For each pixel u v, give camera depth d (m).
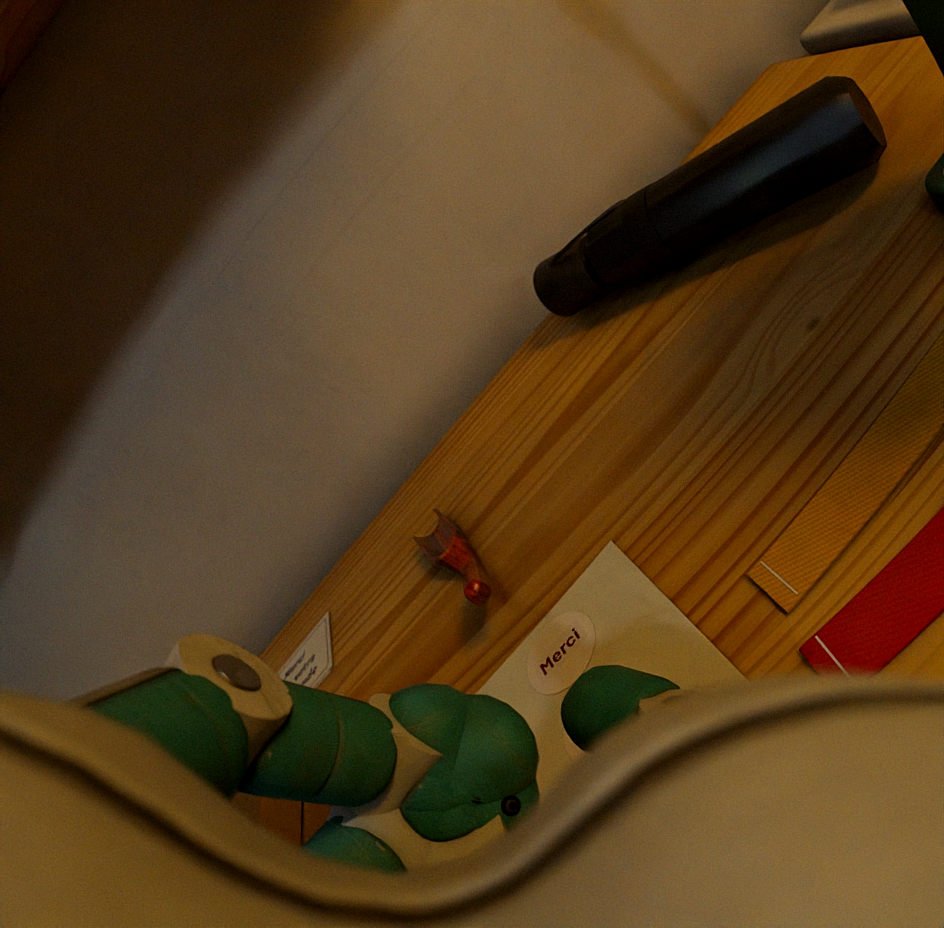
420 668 0.352
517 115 0.461
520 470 0.396
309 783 0.081
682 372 0.323
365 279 0.488
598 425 0.357
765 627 0.202
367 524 0.571
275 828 0.232
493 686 0.294
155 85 0.395
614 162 0.491
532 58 0.445
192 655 0.076
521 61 0.444
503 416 0.460
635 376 0.356
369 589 0.467
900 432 0.198
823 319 0.261
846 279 0.262
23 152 0.388
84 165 0.404
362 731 0.089
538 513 0.353
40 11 0.335
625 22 0.446
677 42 0.459
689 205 0.331
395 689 0.359
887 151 0.283
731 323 0.313
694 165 0.326
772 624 0.201
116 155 0.407
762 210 0.314
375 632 0.420
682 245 0.353
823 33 0.421
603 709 0.123
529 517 0.358
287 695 0.083
